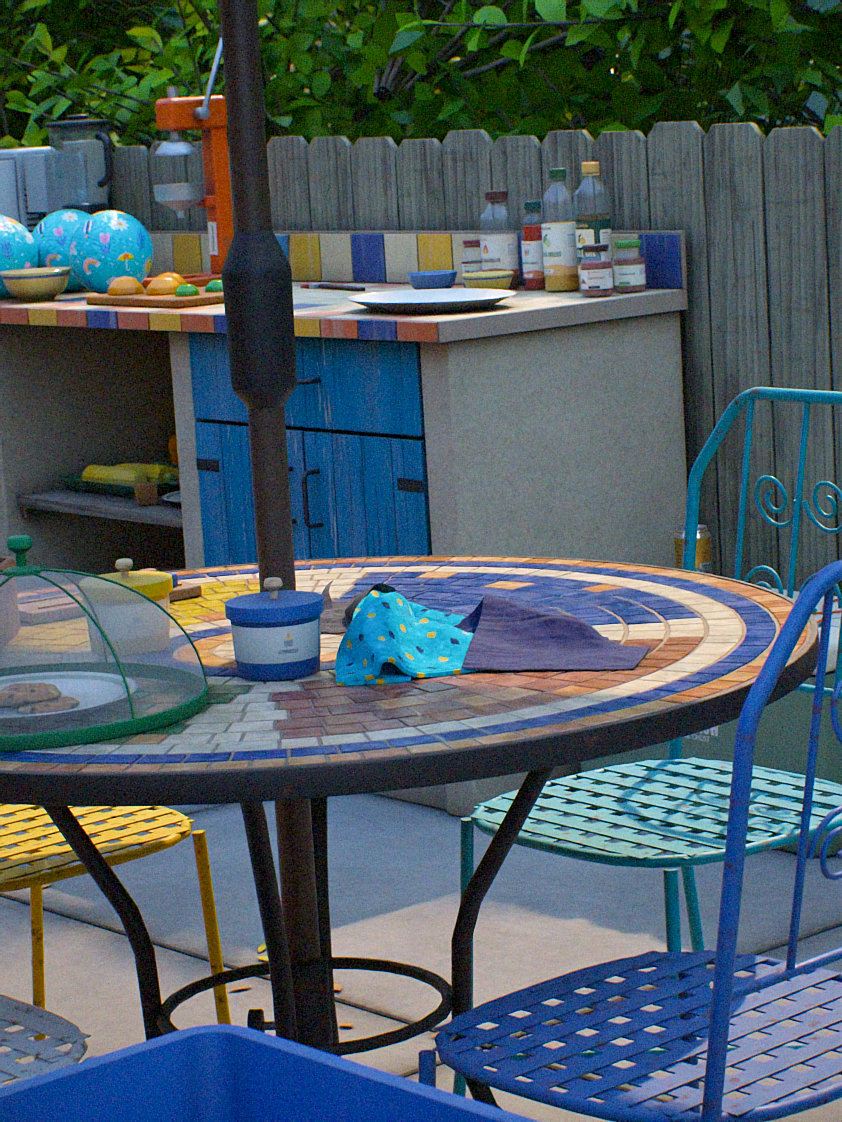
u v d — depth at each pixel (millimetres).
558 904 4661
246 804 2730
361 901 4746
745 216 5311
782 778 3534
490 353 5138
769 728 4864
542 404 5231
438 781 2508
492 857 3039
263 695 2786
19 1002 2833
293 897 3053
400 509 5230
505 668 2827
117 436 6417
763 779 3542
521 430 5203
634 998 2732
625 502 5389
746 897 4638
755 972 2797
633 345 5369
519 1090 2520
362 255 6099
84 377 6347
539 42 8600
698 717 2646
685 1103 2447
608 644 2900
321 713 2691
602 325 5312
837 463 5233
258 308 2937
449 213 5923
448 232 5891
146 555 6495
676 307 5405
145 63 9962
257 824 2760
